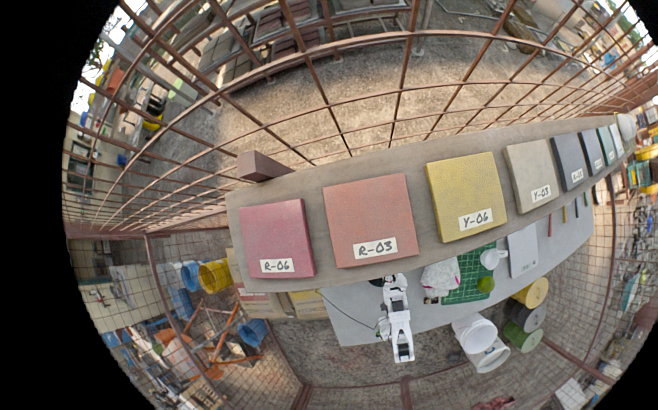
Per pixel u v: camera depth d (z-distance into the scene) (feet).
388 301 1.472
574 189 0.782
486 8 6.213
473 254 2.123
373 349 4.472
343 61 5.630
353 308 2.067
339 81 5.519
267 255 0.721
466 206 0.739
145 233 1.618
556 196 0.735
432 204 0.787
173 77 6.067
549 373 3.632
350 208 0.743
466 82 0.599
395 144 5.231
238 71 4.849
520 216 0.773
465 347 3.591
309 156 5.218
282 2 0.203
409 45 0.395
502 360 3.173
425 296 2.076
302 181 0.805
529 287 3.513
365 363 4.389
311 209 0.790
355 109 5.379
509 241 2.082
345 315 2.054
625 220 4.554
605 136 0.785
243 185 5.140
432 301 1.967
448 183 0.751
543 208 0.774
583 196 2.184
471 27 5.922
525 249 2.059
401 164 0.810
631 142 0.835
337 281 0.750
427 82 5.488
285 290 0.744
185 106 5.544
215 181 5.172
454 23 5.933
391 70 5.555
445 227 0.730
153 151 5.449
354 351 4.463
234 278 3.364
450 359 4.321
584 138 0.779
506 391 3.776
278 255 0.721
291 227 0.736
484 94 5.443
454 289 2.070
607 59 5.089
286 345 4.464
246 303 3.286
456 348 4.401
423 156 0.813
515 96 5.453
